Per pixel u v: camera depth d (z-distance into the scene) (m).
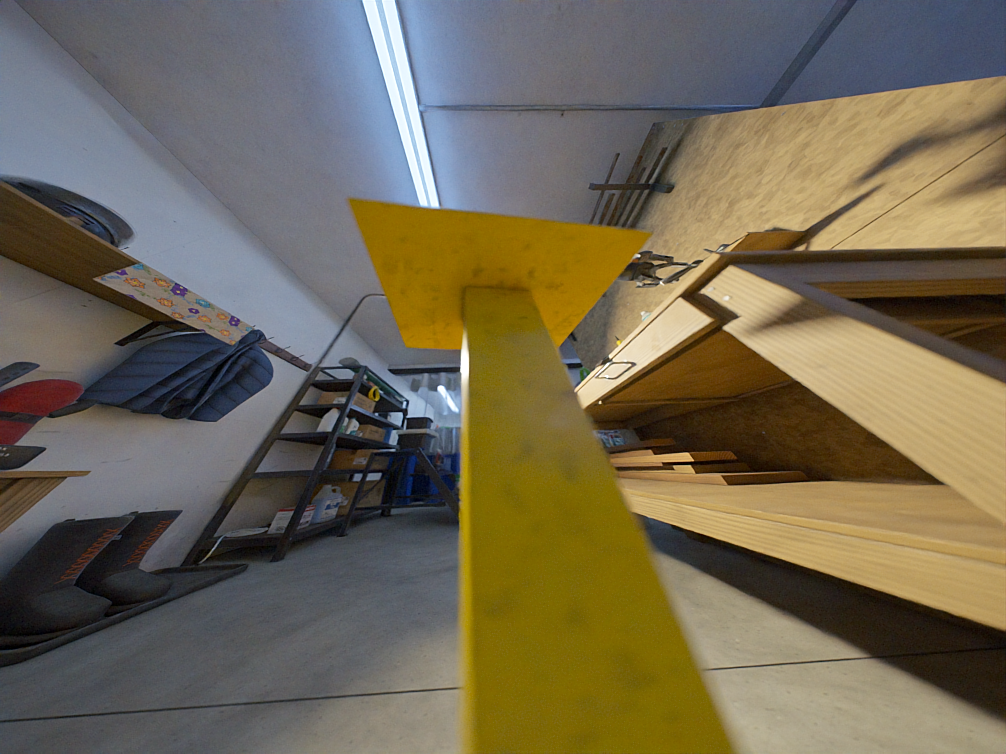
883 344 0.207
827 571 0.258
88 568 0.730
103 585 0.699
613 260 0.316
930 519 0.246
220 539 1.086
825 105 0.584
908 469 0.516
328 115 1.046
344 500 1.662
